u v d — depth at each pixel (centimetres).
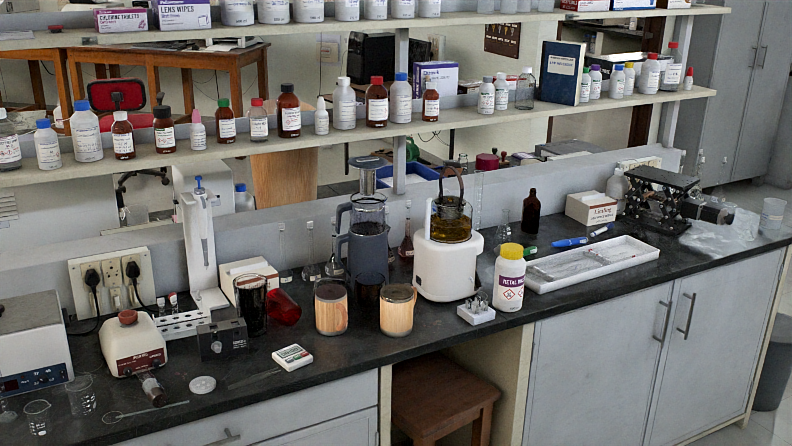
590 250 223.7
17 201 189.0
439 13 197.1
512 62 471.8
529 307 190.7
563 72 228.9
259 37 652.2
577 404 217.5
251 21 173.6
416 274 195.1
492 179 240.6
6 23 157.9
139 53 578.1
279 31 173.4
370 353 168.6
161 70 687.1
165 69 685.8
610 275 209.5
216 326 165.9
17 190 188.1
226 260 198.9
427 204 185.0
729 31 471.1
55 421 142.8
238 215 206.4
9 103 740.2
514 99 235.9
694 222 249.9
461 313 184.8
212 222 189.5
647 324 220.9
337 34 634.6
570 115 763.1
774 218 243.0
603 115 766.1
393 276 206.7
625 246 228.4
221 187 211.3
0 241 190.4
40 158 159.9
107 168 164.7
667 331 226.8
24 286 174.3
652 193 249.9
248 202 226.2
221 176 210.1
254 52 599.2
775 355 274.8
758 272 242.4
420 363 214.4
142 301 186.6
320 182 544.4
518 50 463.0
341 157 606.1
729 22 468.1
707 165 508.9
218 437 156.9
